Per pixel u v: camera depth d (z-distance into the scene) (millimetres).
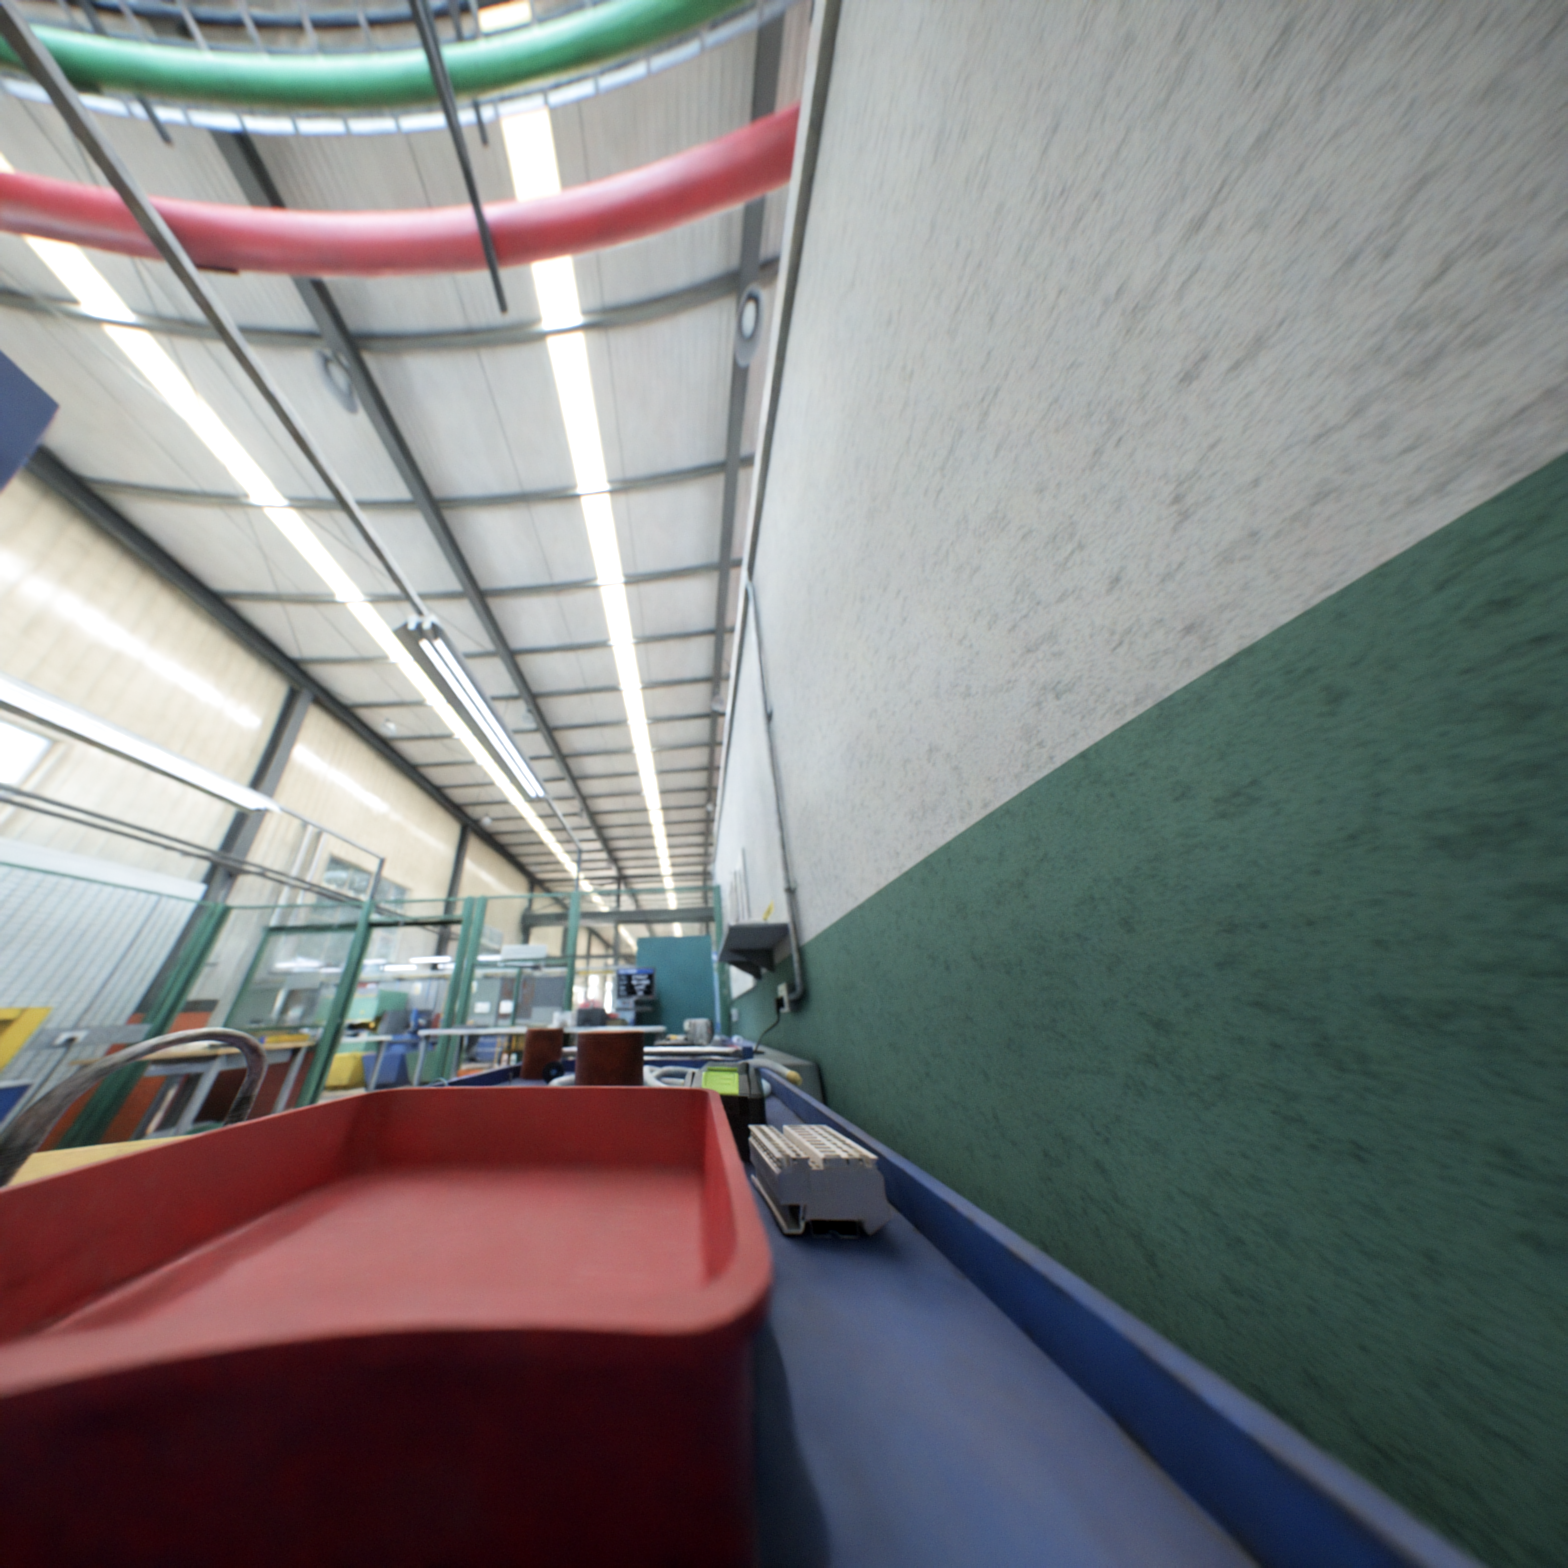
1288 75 255
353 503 1368
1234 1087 224
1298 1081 207
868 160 687
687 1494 63
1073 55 371
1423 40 222
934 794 424
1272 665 212
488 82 2180
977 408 399
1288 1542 97
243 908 3897
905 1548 91
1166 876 239
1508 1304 184
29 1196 166
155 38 2551
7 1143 194
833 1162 195
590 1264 161
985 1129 376
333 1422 69
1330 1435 226
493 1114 280
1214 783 224
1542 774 169
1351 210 225
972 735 371
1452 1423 200
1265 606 217
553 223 2347
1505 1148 177
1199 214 272
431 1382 69
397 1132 282
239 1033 257
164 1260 192
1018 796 324
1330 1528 91
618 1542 62
